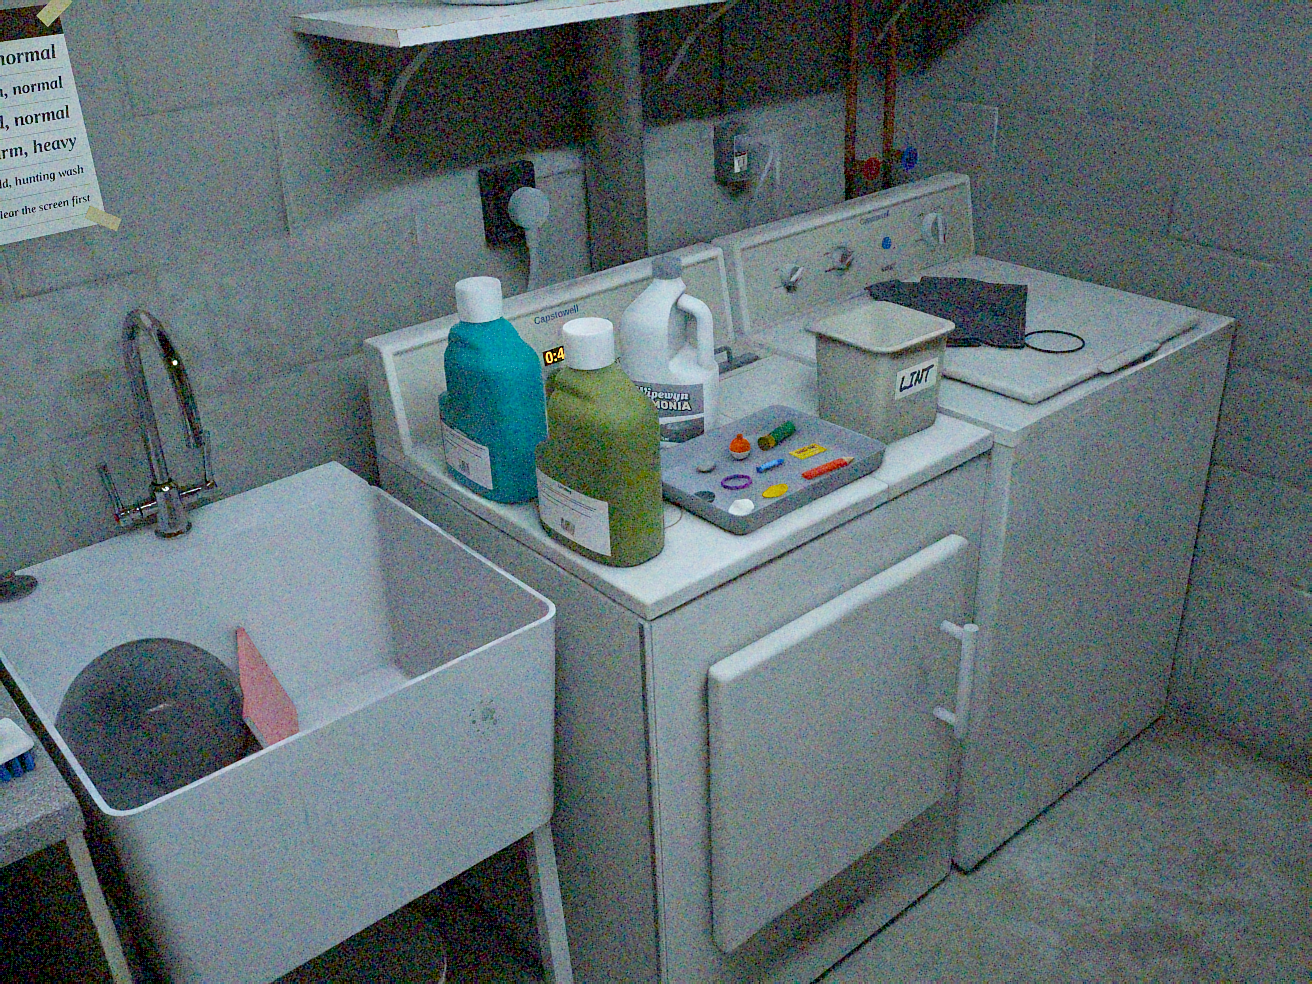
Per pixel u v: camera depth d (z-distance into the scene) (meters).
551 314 2.003
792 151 2.478
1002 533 1.963
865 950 2.162
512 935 2.192
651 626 1.517
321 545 1.904
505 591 1.678
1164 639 2.537
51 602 1.659
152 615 1.758
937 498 1.839
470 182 2.024
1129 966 2.104
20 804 1.232
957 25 2.554
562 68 2.065
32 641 1.657
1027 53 2.453
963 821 2.251
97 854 1.525
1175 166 2.297
